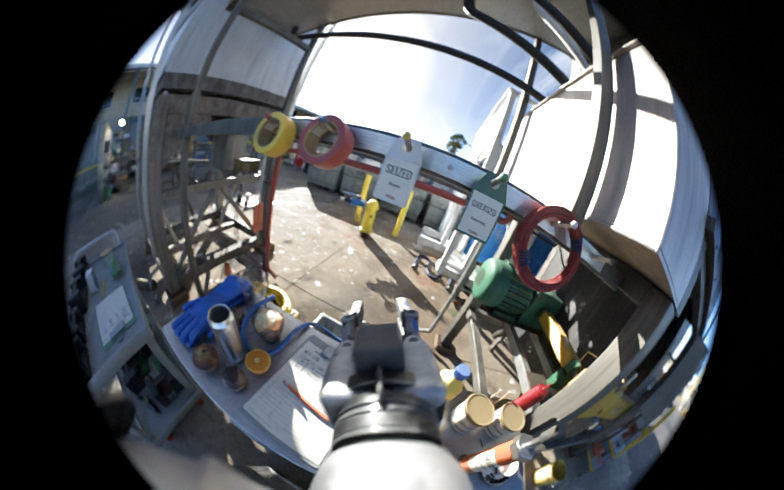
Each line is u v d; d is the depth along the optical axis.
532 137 0.697
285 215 3.269
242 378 0.290
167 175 2.995
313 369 0.426
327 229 3.340
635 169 0.124
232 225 2.033
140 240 0.977
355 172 5.455
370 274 2.560
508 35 0.361
